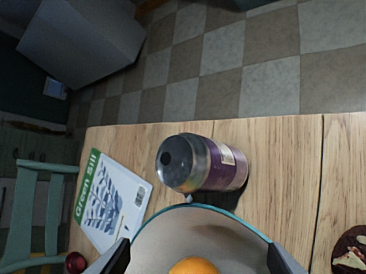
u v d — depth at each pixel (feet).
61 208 7.065
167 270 1.003
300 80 3.200
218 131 1.092
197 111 4.423
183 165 0.701
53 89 11.337
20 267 2.132
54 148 6.962
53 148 6.938
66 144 7.231
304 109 3.095
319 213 0.742
